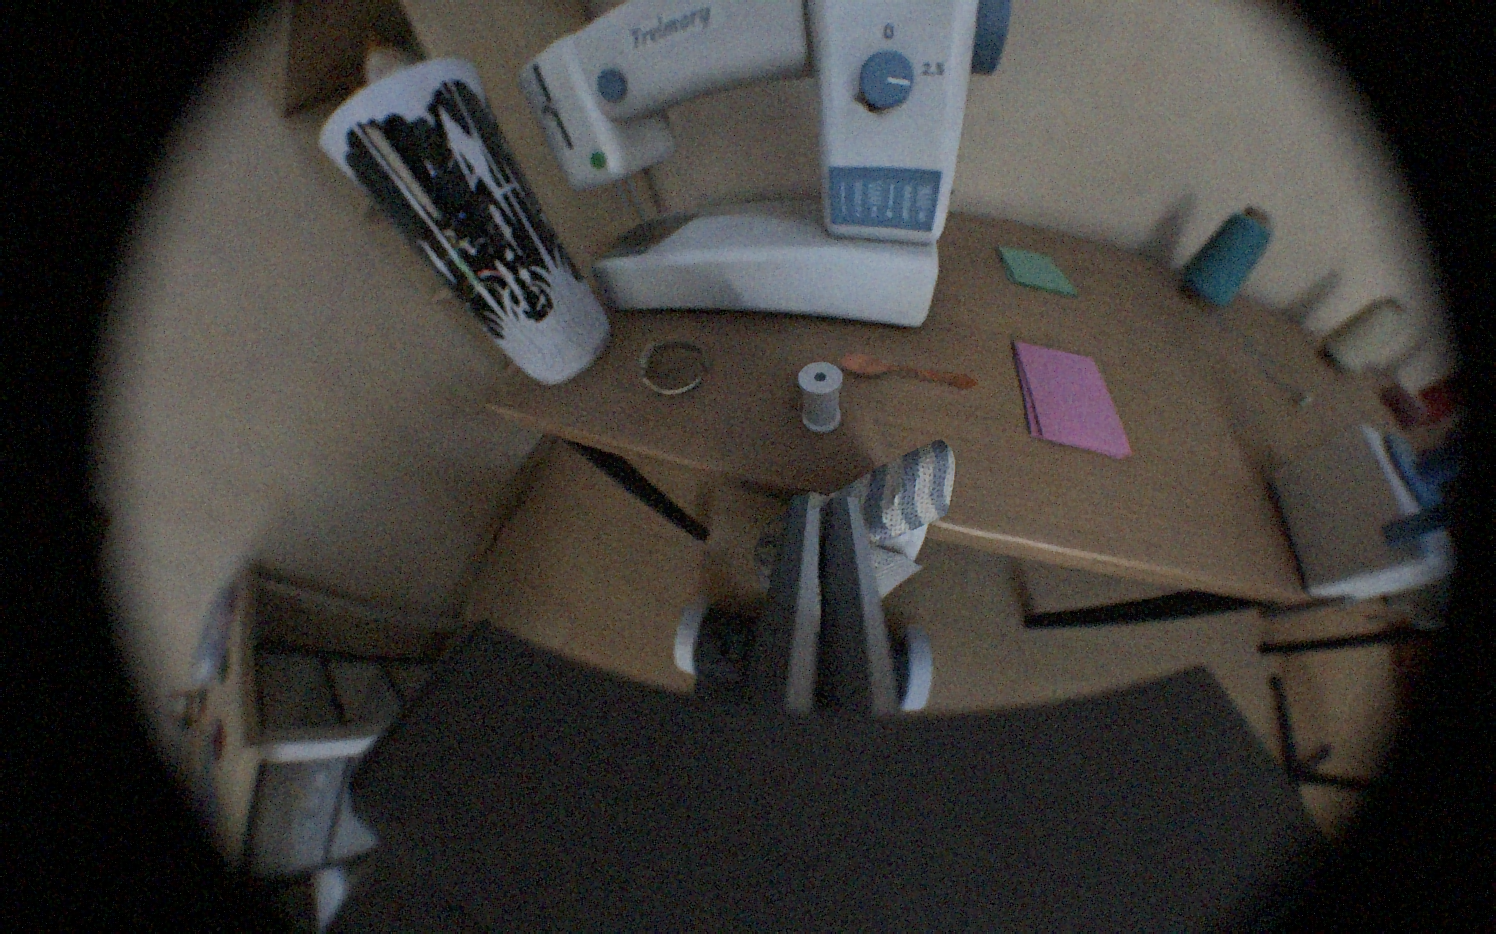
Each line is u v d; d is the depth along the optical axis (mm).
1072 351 223
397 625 652
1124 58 138
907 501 99
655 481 1091
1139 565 127
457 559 892
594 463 489
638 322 336
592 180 225
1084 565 150
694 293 291
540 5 180
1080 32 142
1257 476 122
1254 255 148
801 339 271
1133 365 204
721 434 226
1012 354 229
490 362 921
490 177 143
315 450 425
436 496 803
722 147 458
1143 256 329
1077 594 665
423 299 637
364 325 496
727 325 300
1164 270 294
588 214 441
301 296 321
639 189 522
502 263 184
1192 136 156
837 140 154
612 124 183
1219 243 180
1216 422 156
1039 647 622
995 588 733
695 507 1012
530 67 129
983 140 323
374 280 485
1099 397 187
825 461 201
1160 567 122
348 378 487
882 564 104
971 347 239
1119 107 190
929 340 250
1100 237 350
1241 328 208
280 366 312
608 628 825
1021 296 274
